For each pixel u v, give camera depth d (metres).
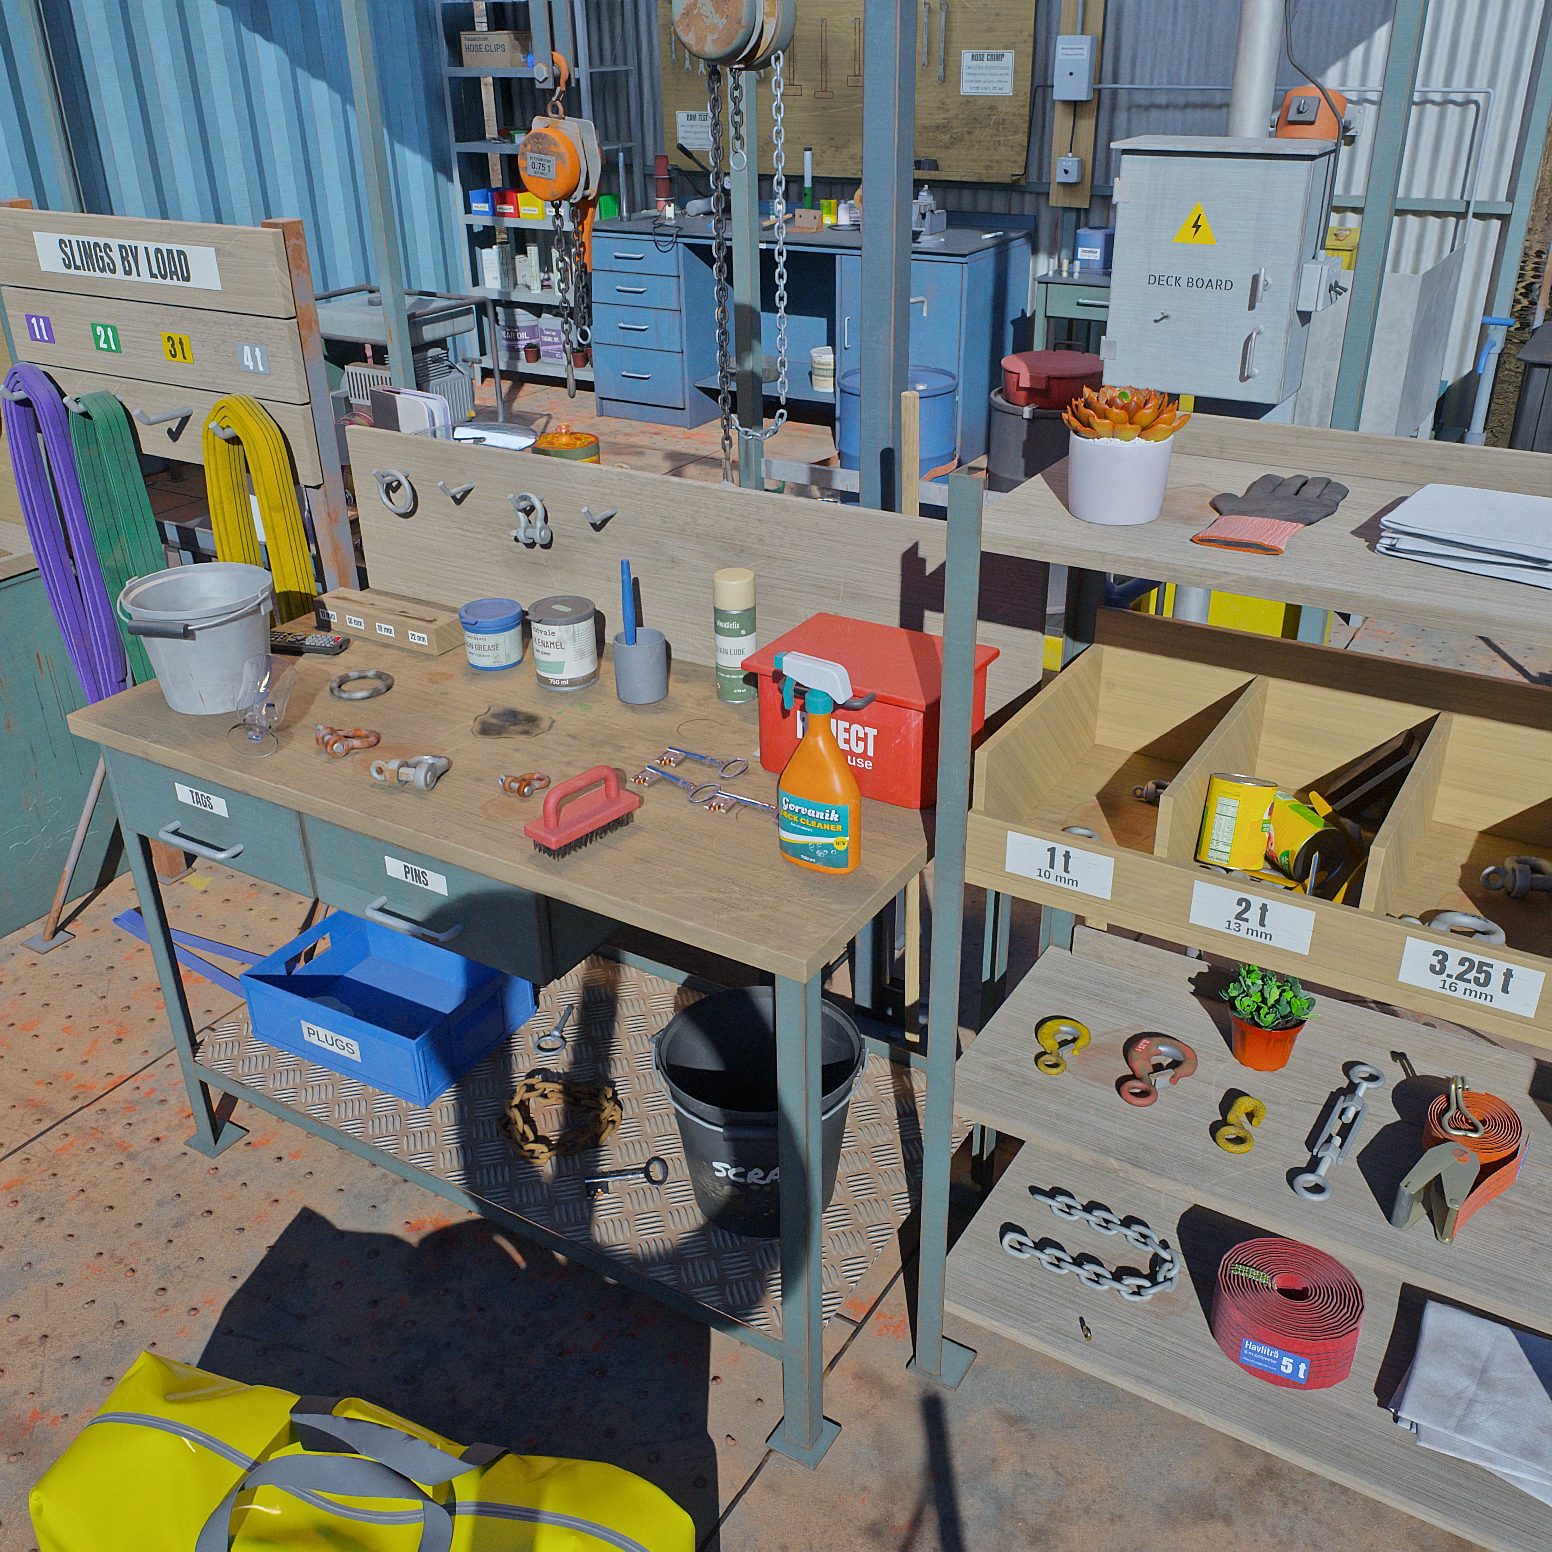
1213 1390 1.994
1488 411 5.898
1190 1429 2.130
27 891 3.345
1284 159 3.004
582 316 2.689
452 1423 2.162
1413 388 4.593
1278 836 1.752
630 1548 1.623
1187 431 1.850
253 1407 1.812
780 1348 2.039
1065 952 2.277
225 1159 2.668
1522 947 1.634
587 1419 2.164
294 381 2.575
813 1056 1.798
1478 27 5.454
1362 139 5.790
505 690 2.347
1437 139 5.663
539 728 2.221
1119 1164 1.868
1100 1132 1.916
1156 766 2.032
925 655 2.012
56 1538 1.692
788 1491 2.053
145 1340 2.308
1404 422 4.597
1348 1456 1.901
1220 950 1.666
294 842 2.129
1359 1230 1.756
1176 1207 2.296
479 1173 2.333
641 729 2.212
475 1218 2.527
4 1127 2.756
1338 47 5.713
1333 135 5.553
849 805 1.787
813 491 6.218
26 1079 2.879
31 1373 2.256
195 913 3.397
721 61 2.308
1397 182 3.467
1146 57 6.089
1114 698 2.051
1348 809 1.879
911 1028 2.661
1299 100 5.510
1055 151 6.354
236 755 2.159
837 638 2.071
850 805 1.787
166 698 2.302
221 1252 2.468
